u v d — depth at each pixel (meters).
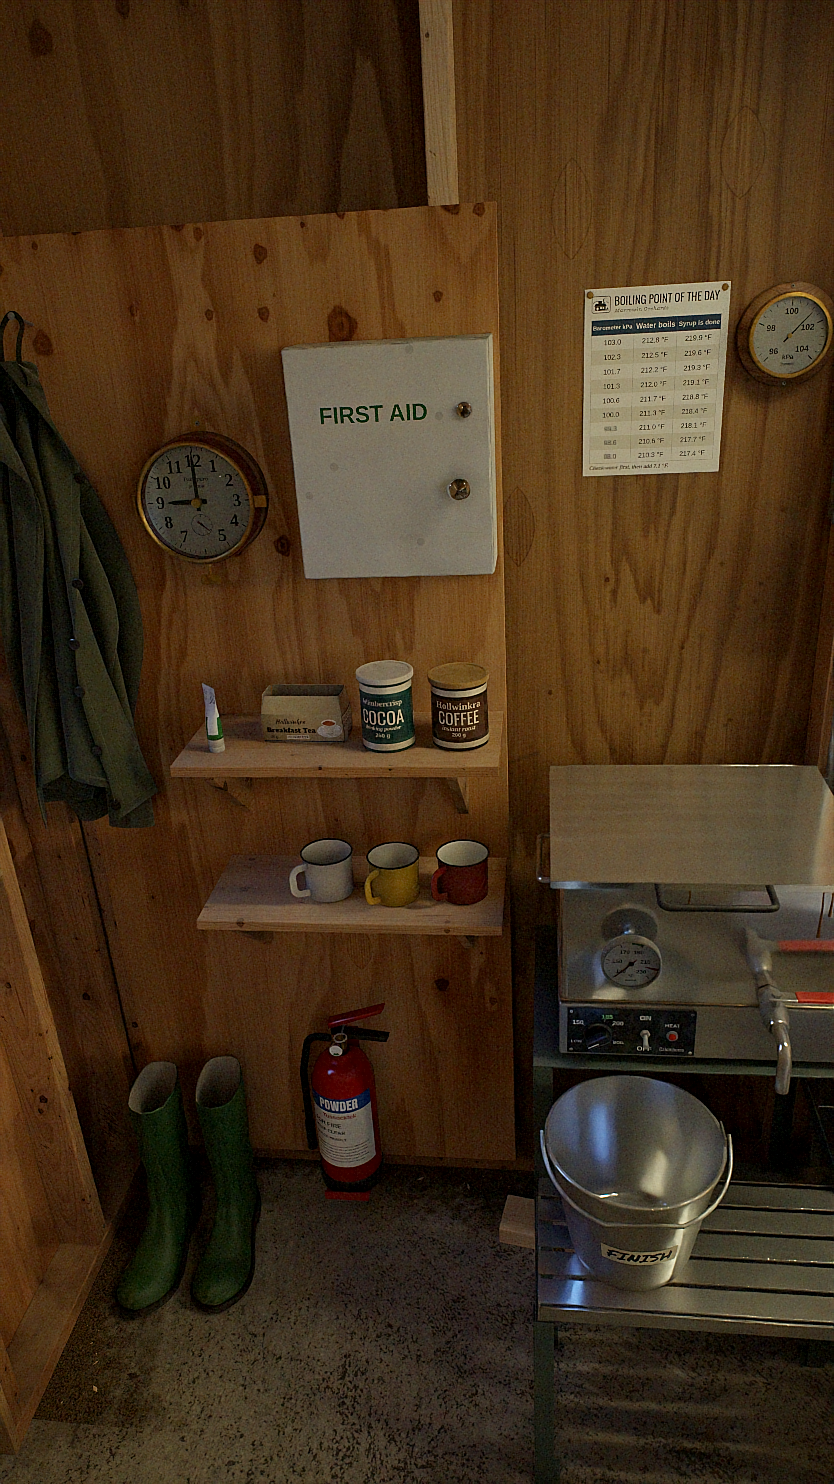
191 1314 1.926
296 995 2.038
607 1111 1.573
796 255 1.488
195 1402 1.771
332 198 1.528
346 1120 1.964
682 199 1.476
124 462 1.625
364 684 1.562
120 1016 2.128
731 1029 1.504
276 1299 1.945
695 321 1.539
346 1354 1.836
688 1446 1.659
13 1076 1.864
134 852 1.939
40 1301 1.927
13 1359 1.823
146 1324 1.913
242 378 1.549
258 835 1.890
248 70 1.472
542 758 1.875
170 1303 1.950
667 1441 1.668
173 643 1.747
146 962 2.048
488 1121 2.119
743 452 1.611
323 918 1.700
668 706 1.804
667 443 1.617
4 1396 1.669
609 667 1.786
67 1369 1.838
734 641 1.741
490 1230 2.060
